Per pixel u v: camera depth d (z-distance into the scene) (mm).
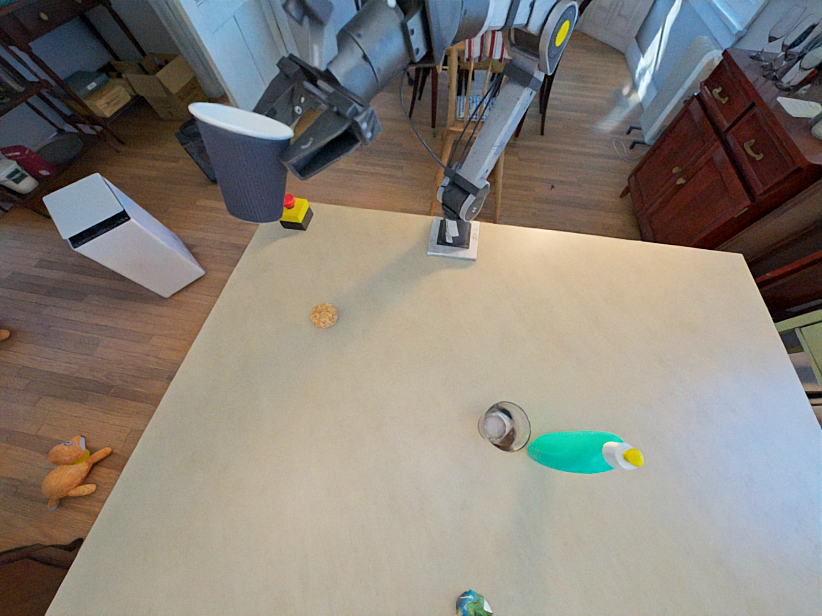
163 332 1400
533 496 459
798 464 481
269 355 566
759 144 983
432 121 2036
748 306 626
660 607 397
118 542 426
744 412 521
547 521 443
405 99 2404
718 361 566
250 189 246
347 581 409
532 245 701
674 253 693
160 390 1270
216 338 581
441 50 272
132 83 2001
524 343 581
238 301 622
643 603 399
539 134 2187
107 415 1218
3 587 704
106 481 1104
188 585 404
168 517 441
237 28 1538
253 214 265
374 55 246
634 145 2074
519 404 525
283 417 512
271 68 1853
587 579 411
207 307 1467
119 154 2046
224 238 1682
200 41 1322
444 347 576
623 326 601
